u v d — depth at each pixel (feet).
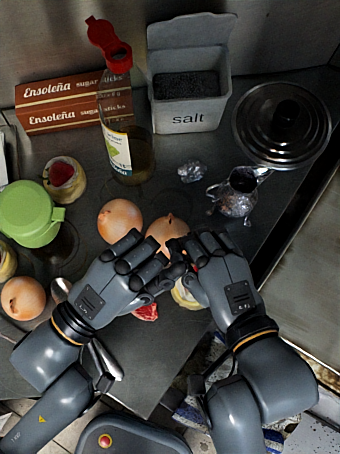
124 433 4.273
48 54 2.050
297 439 3.004
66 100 2.172
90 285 1.498
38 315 2.213
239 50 2.073
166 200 2.271
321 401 3.004
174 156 2.289
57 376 1.630
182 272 1.379
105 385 1.702
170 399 3.169
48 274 2.333
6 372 2.314
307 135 2.136
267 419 1.411
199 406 1.498
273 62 2.168
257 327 1.496
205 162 2.259
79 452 4.327
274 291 2.604
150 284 1.459
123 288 1.427
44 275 2.336
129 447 4.251
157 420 5.036
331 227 2.588
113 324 2.248
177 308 2.204
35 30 1.883
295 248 2.610
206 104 1.992
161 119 2.138
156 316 2.186
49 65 2.134
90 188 2.345
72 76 2.182
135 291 1.448
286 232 3.160
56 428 1.758
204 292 1.626
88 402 1.687
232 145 2.245
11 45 1.967
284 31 1.970
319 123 2.144
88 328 1.593
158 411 5.045
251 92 2.234
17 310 2.100
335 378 2.579
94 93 2.152
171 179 2.279
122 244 1.456
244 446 1.467
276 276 2.611
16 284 2.103
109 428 4.301
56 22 1.844
